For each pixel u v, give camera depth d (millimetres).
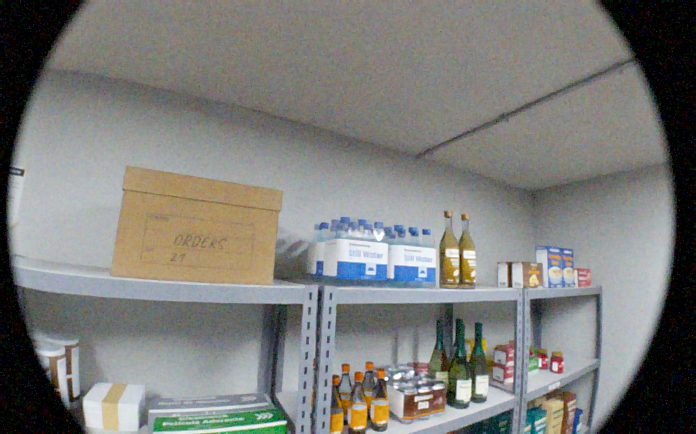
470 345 1465
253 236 761
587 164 1550
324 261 941
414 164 1624
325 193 1346
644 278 1401
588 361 1516
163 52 878
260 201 777
